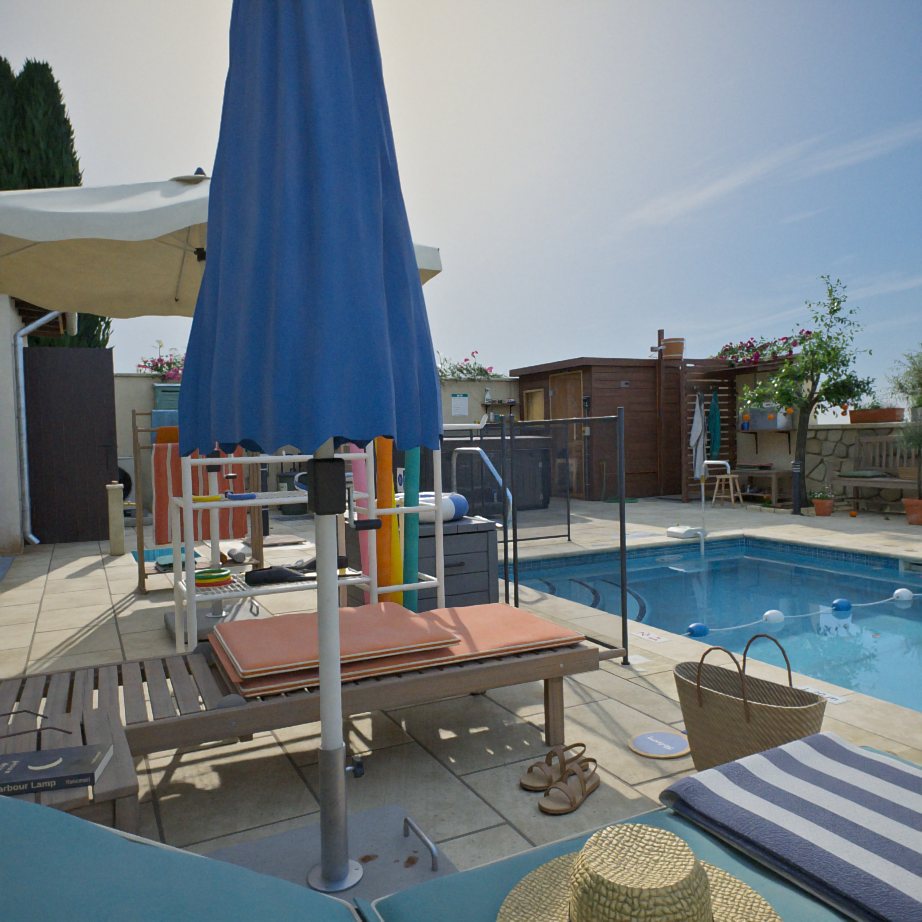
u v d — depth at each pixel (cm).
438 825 200.0
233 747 254.8
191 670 239.1
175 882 87.2
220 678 247.8
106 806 125.0
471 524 380.1
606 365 1131.0
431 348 163.9
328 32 146.1
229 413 141.9
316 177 141.2
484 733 260.1
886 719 265.7
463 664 235.7
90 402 801.2
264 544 719.0
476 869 117.9
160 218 297.9
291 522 946.0
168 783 229.6
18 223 303.1
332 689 161.4
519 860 120.3
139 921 76.9
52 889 75.4
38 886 74.7
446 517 383.7
